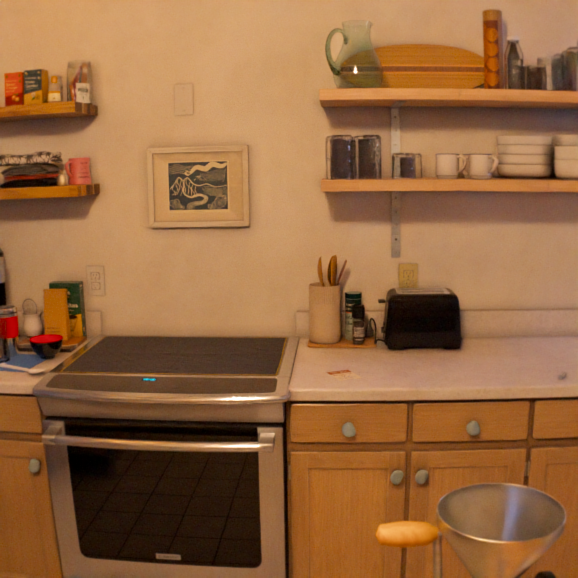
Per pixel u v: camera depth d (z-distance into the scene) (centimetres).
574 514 215.7
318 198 267.2
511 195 261.4
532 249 263.9
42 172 252.9
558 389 206.9
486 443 215.3
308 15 256.7
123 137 269.1
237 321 276.9
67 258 278.3
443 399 210.0
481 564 69.2
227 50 261.0
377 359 242.3
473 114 257.8
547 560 219.0
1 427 225.0
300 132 263.9
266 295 274.5
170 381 219.4
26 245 278.8
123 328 281.0
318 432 216.6
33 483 227.6
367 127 261.7
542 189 228.6
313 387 213.8
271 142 265.2
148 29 261.8
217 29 260.0
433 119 259.3
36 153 252.5
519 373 220.6
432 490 217.8
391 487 217.7
